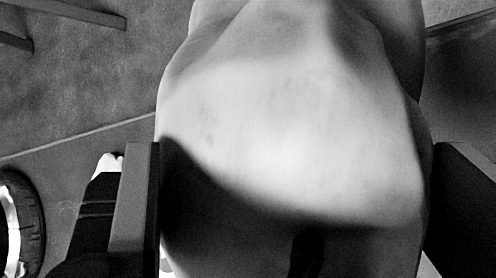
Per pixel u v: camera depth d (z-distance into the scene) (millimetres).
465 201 101
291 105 88
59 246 612
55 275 61
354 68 92
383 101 90
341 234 101
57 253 613
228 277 102
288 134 86
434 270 421
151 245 70
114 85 1545
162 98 114
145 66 1494
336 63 91
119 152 573
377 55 103
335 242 102
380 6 161
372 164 85
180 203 103
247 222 97
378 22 158
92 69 1586
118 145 573
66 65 1636
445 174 108
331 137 85
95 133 589
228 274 102
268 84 92
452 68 417
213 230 100
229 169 94
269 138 87
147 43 1492
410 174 88
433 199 113
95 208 85
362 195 86
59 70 1650
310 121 85
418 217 94
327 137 85
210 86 100
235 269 102
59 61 1650
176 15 1447
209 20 144
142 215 76
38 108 1690
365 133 85
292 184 86
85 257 64
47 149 623
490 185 93
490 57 405
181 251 105
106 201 88
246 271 102
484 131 406
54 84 1659
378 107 89
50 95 1666
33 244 603
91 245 76
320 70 89
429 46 426
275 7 114
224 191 96
